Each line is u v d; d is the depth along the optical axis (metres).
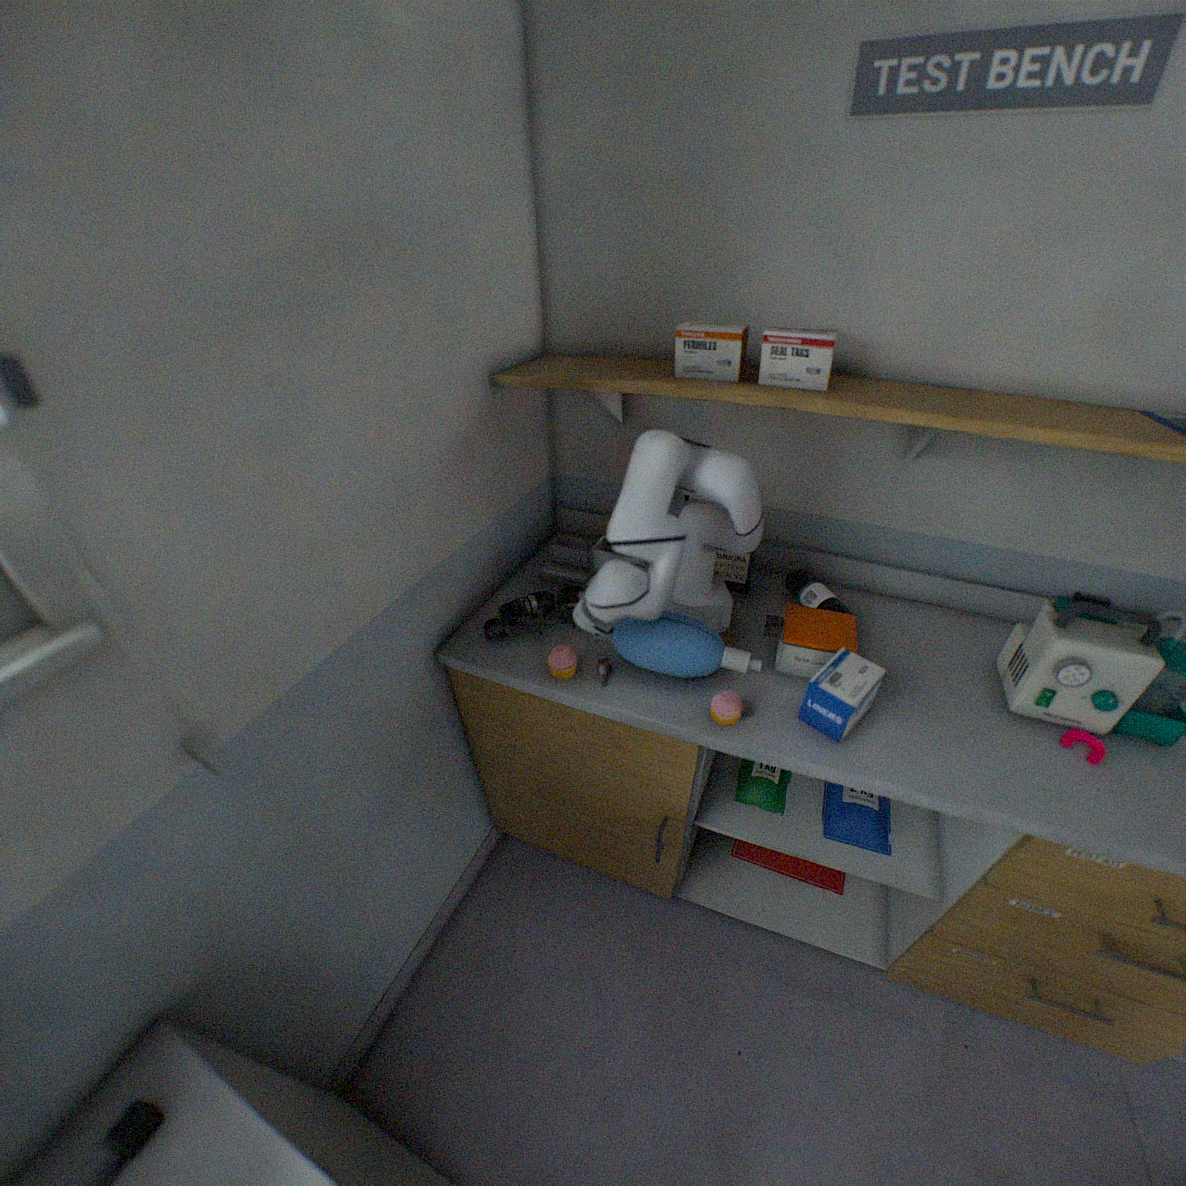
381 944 1.128
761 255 0.971
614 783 1.141
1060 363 0.846
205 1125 0.535
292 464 0.704
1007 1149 0.917
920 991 1.192
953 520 1.083
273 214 0.583
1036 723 0.862
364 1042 1.120
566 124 0.973
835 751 0.851
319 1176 0.502
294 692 0.788
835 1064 1.081
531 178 1.055
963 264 0.835
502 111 0.914
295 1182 0.496
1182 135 0.625
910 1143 0.945
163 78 0.439
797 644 0.974
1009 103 0.690
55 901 0.499
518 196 1.030
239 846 0.728
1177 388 0.782
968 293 0.855
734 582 1.251
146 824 0.589
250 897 0.760
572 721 1.075
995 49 0.663
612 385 0.987
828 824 1.143
